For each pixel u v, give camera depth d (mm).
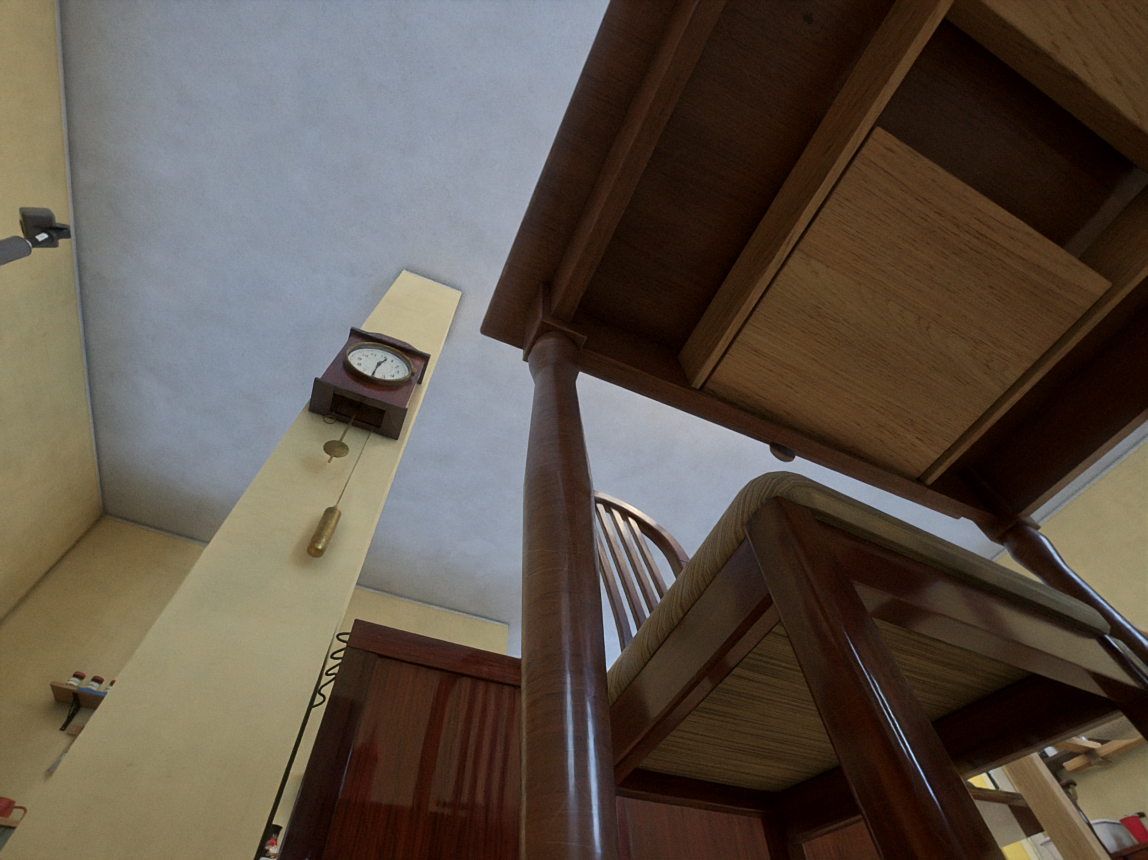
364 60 2003
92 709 2596
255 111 2096
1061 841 851
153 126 2114
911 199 418
